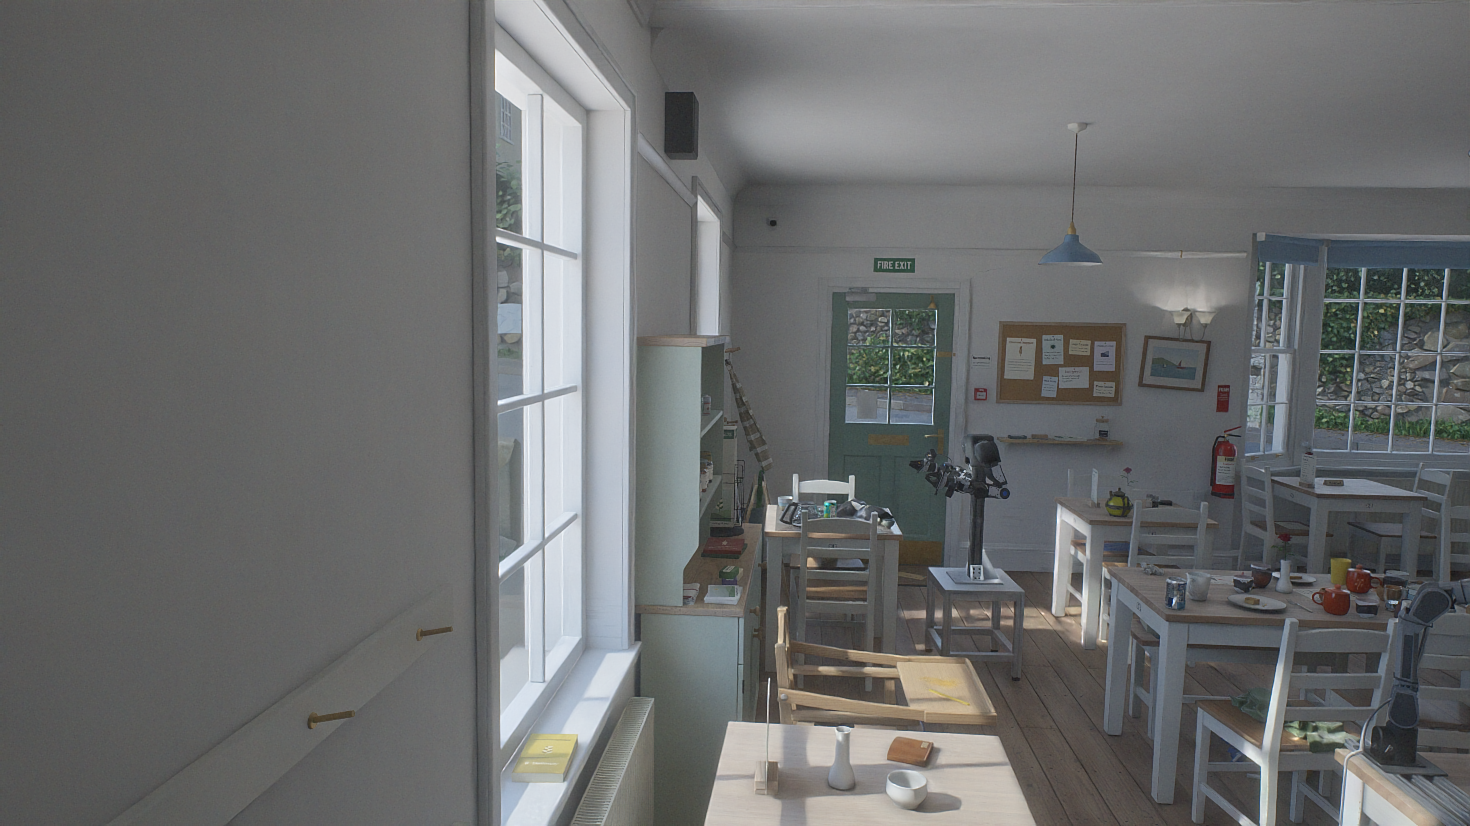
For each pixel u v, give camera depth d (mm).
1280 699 2989
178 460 801
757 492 6942
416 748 1321
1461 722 3267
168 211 781
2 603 627
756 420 7036
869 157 5609
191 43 805
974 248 6780
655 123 3256
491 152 1515
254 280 905
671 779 3097
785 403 7008
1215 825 3433
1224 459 6658
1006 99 4136
